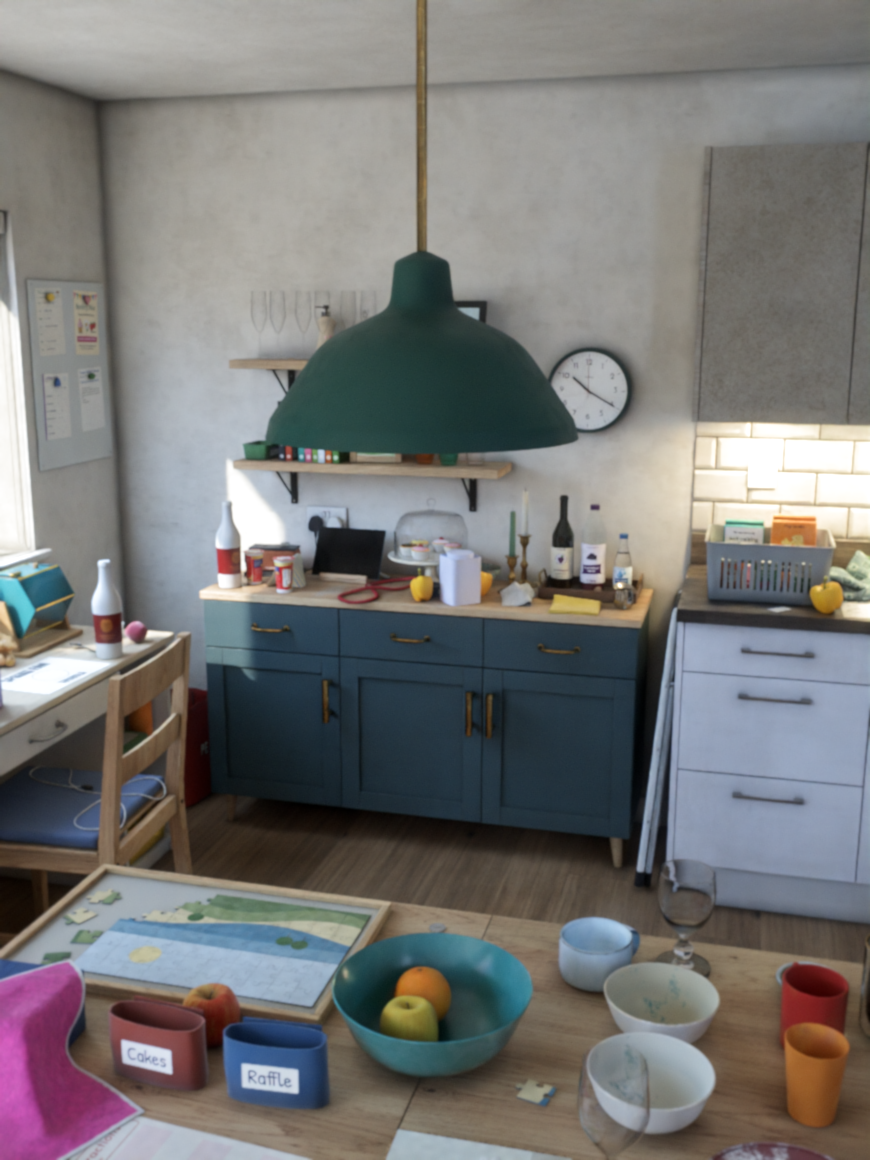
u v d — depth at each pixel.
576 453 3.848
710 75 3.510
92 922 1.866
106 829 2.790
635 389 3.757
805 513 3.695
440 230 3.811
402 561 3.766
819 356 3.230
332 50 3.239
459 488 3.975
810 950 3.236
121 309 4.155
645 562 3.865
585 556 3.792
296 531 4.160
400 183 3.812
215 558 4.264
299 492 4.126
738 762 3.308
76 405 3.985
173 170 3.999
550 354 3.803
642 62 3.384
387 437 1.163
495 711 3.659
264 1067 1.423
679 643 3.281
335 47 3.203
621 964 1.681
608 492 3.848
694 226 3.610
